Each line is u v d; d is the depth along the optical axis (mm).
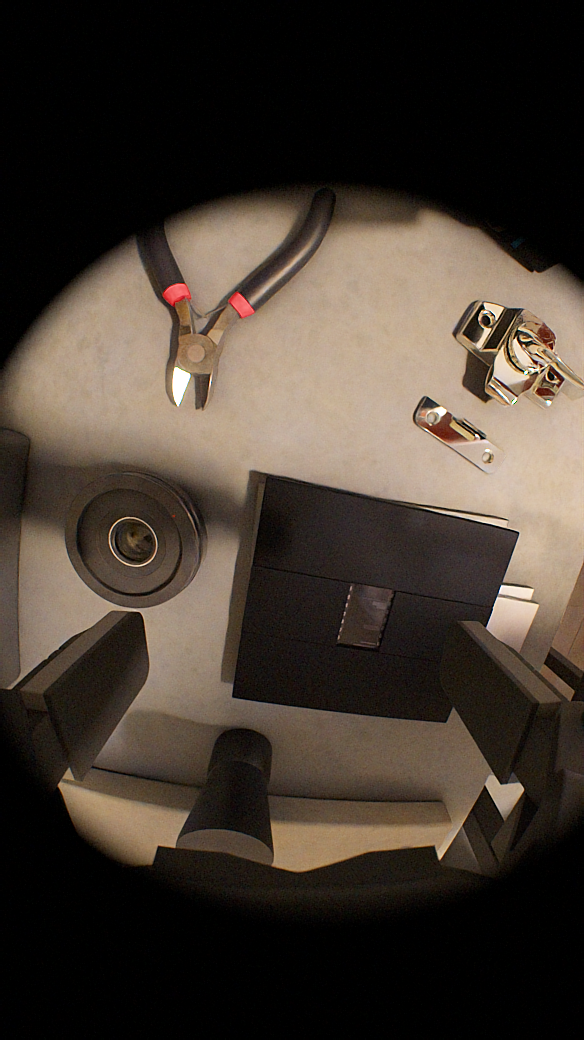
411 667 178
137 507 136
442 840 213
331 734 202
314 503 150
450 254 133
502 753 63
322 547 156
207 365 133
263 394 147
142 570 145
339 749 206
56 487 150
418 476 162
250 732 195
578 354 149
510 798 1082
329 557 158
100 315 130
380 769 214
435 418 154
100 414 143
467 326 139
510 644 180
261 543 153
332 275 134
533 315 134
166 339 137
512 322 135
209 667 183
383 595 168
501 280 137
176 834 194
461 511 168
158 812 187
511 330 134
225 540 164
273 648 169
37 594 165
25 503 151
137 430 147
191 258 127
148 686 184
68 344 132
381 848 210
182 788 203
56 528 156
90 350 134
